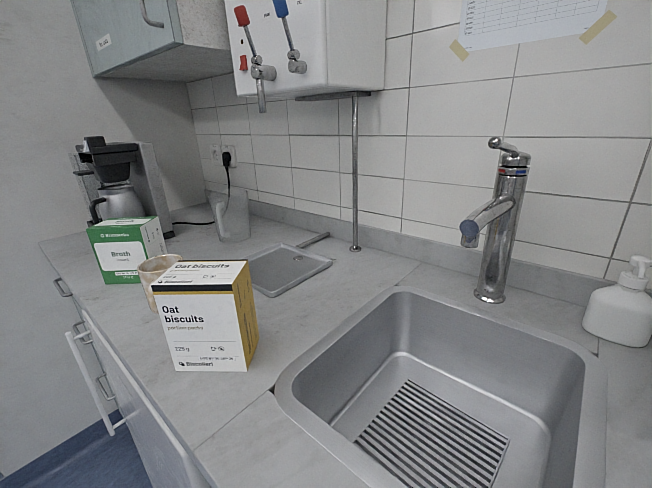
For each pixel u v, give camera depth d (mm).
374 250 839
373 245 848
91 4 843
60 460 1198
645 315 442
